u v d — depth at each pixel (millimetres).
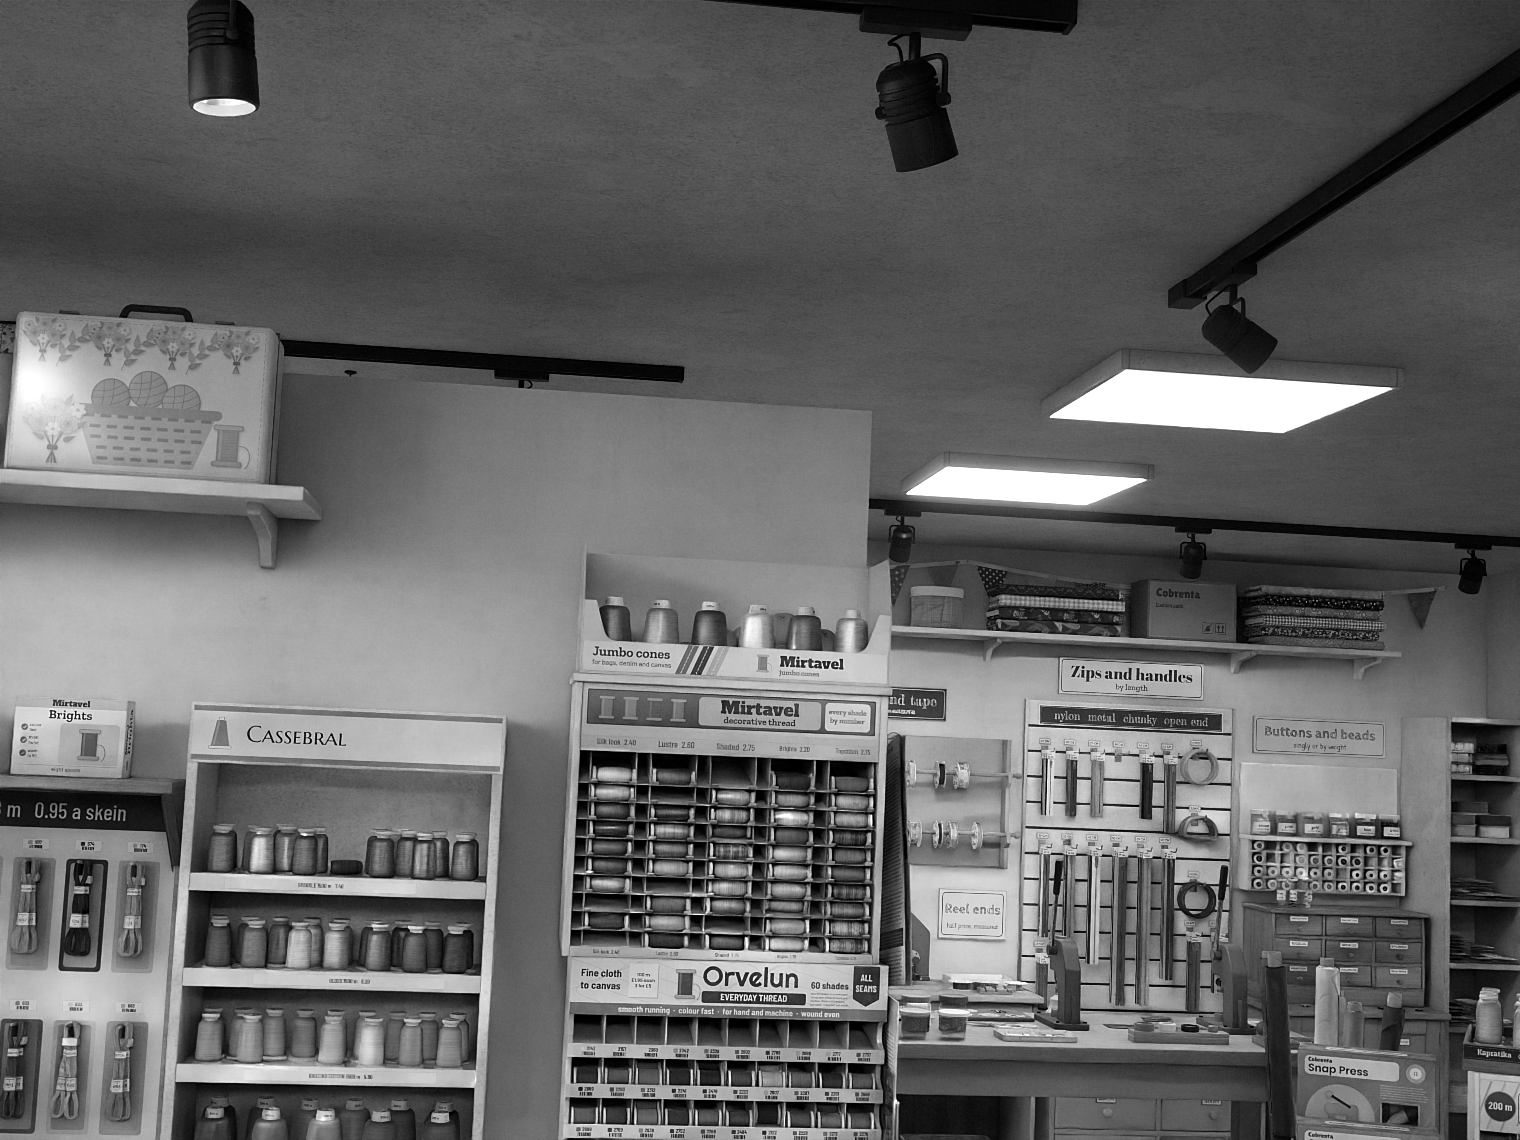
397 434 3094
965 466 5140
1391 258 3023
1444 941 7138
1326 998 4910
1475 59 2171
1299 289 3243
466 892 2832
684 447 3152
